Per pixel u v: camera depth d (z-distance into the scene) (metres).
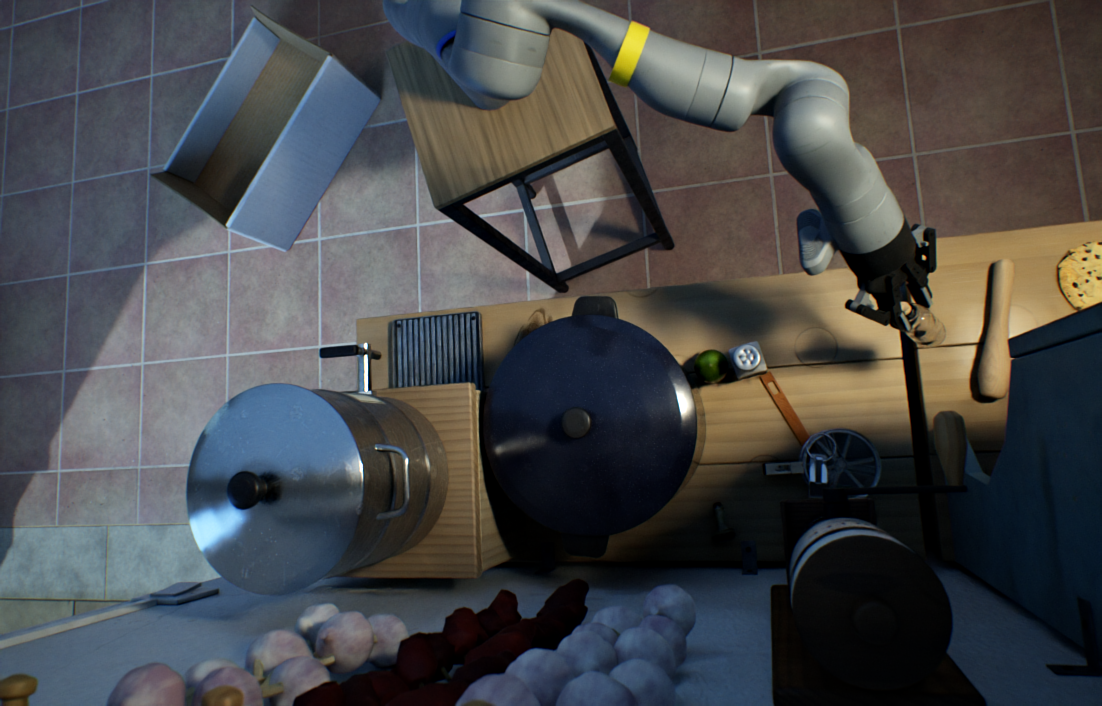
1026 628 0.745
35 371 2.782
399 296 2.370
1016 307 1.078
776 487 1.143
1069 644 0.685
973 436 1.074
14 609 2.669
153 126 2.763
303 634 0.681
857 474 1.027
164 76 2.778
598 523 0.997
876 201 0.773
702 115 0.723
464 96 1.377
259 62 2.613
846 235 0.805
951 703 0.513
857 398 1.126
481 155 1.351
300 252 2.501
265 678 0.586
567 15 0.697
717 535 1.131
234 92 2.596
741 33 2.149
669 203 2.149
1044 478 0.681
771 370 1.167
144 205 2.728
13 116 2.988
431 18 0.850
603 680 0.436
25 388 2.787
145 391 2.619
